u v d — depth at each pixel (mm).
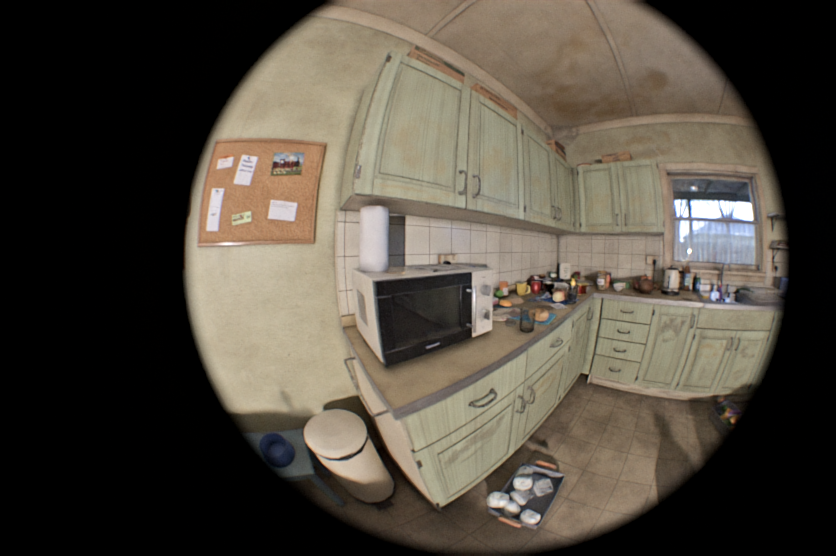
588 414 1129
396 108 574
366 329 595
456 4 539
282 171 503
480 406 510
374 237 637
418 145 666
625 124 1621
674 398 951
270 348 475
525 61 1086
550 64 1081
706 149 1028
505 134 1043
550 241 2188
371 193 560
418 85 618
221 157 241
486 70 1220
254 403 325
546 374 934
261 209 457
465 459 515
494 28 764
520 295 1489
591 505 368
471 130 850
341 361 729
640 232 1476
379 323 480
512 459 814
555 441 926
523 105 1688
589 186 1757
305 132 546
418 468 364
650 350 1160
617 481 469
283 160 496
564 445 876
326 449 344
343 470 344
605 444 792
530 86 1399
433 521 345
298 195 579
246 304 412
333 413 536
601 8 408
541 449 874
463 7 566
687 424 618
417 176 679
